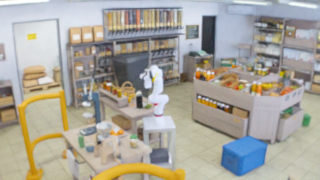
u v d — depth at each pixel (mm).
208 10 8356
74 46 5884
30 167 3416
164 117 3760
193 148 4328
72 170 2643
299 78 7548
